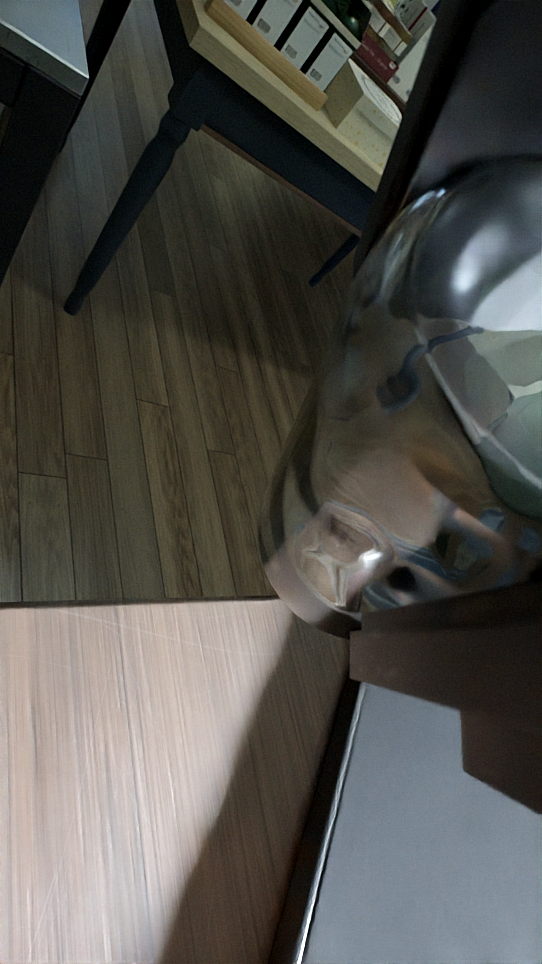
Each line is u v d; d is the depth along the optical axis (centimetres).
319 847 16.3
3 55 36.3
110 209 180.3
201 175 234.5
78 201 171.2
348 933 15.6
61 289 148.8
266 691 18.9
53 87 38.4
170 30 111.2
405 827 18.8
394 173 5.3
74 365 139.5
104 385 143.0
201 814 15.5
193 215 214.3
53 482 120.2
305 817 17.6
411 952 16.7
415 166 5.0
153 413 150.1
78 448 128.6
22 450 118.8
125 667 16.0
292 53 100.7
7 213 46.2
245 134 112.0
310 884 15.6
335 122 114.0
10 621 14.5
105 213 177.5
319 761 19.0
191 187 223.7
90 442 131.7
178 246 197.0
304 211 294.3
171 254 191.6
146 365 157.1
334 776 18.1
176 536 135.7
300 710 19.5
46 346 136.4
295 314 232.3
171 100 104.9
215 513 148.0
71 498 121.3
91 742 14.4
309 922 15.1
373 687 21.0
